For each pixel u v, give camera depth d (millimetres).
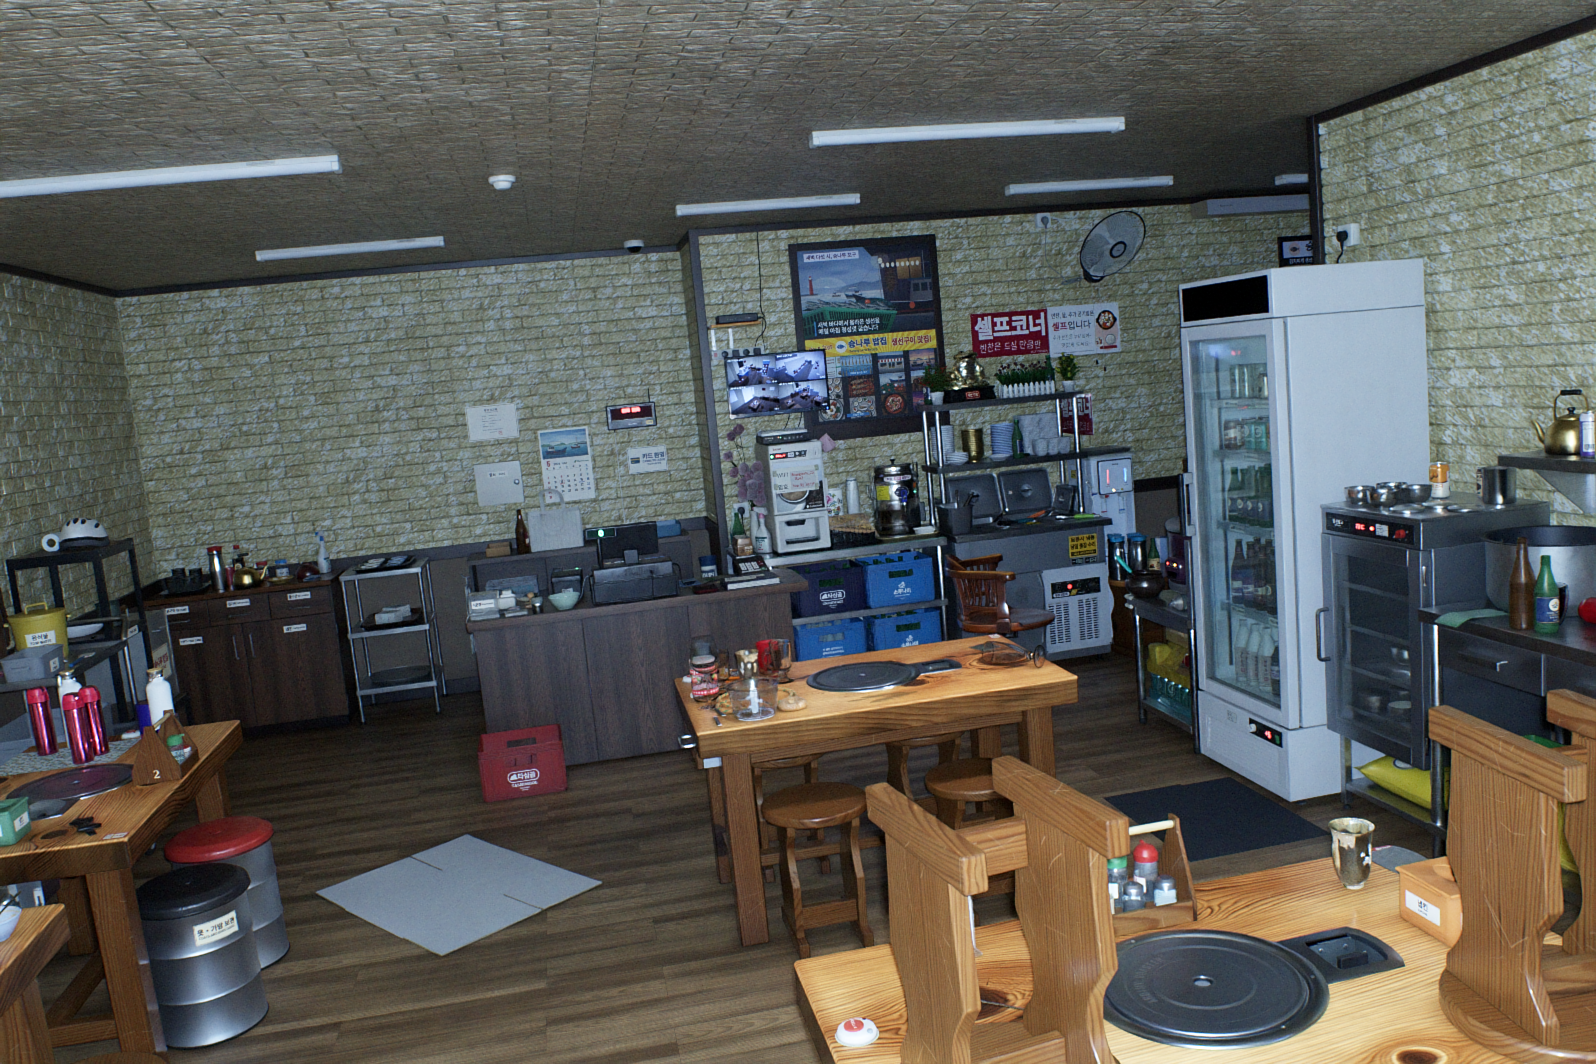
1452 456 4288
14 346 5402
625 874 4407
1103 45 3414
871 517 7122
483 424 7290
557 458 7401
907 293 7006
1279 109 4620
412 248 6363
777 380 6719
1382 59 3862
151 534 6977
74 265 5644
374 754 6249
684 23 2851
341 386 7107
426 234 5904
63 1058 3376
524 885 4367
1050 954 1670
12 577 5038
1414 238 4353
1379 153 4478
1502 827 1643
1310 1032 1744
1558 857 1562
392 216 5251
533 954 3826
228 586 6849
